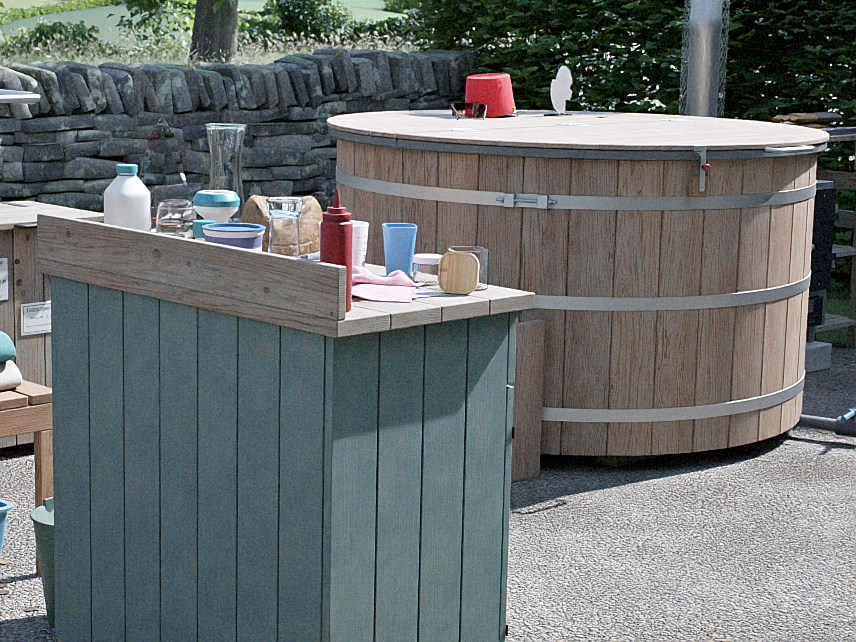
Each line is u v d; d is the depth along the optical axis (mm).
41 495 4275
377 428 3110
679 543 4704
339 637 3109
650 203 5257
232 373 3204
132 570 3497
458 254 3269
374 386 3084
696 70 7013
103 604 3584
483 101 6239
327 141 9616
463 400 3249
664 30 9211
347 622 3118
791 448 5761
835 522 4933
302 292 3024
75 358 3562
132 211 3552
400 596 3204
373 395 3085
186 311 3283
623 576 4419
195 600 3358
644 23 9755
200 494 3311
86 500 3588
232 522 3251
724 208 5348
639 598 4256
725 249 5380
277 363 3110
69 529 3644
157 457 3397
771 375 5611
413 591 3226
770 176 5451
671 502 5094
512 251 5302
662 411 5383
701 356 5403
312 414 3057
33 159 8346
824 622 4119
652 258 5291
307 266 3007
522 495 5130
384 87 9903
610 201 5240
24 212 5498
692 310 5361
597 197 5236
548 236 5270
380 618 3175
